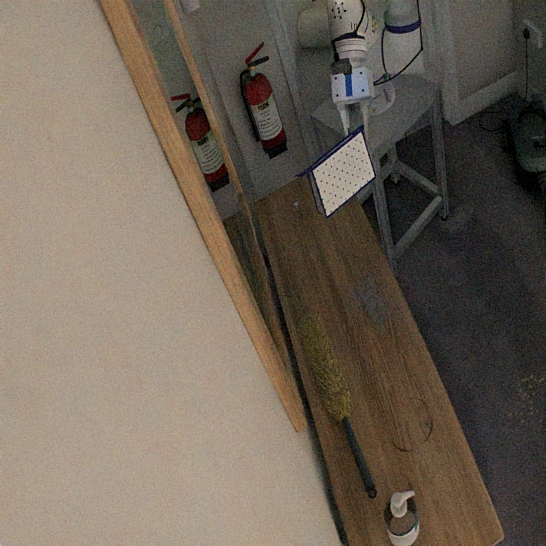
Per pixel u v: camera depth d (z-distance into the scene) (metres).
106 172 0.330
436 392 1.161
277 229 1.655
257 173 2.688
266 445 0.596
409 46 1.795
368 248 1.482
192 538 0.263
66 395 0.186
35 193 0.211
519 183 2.444
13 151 0.197
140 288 0.331
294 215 1.665
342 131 2.056
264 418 0.649
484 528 0.932
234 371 0.560
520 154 2.296
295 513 0.624
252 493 0.442
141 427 0.253
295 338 1.394
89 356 0.220
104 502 0.184
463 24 2.503
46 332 0.186
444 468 1.048
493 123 2.754
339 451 1.166
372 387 1.231
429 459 1.074
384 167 2.640
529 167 2.249
